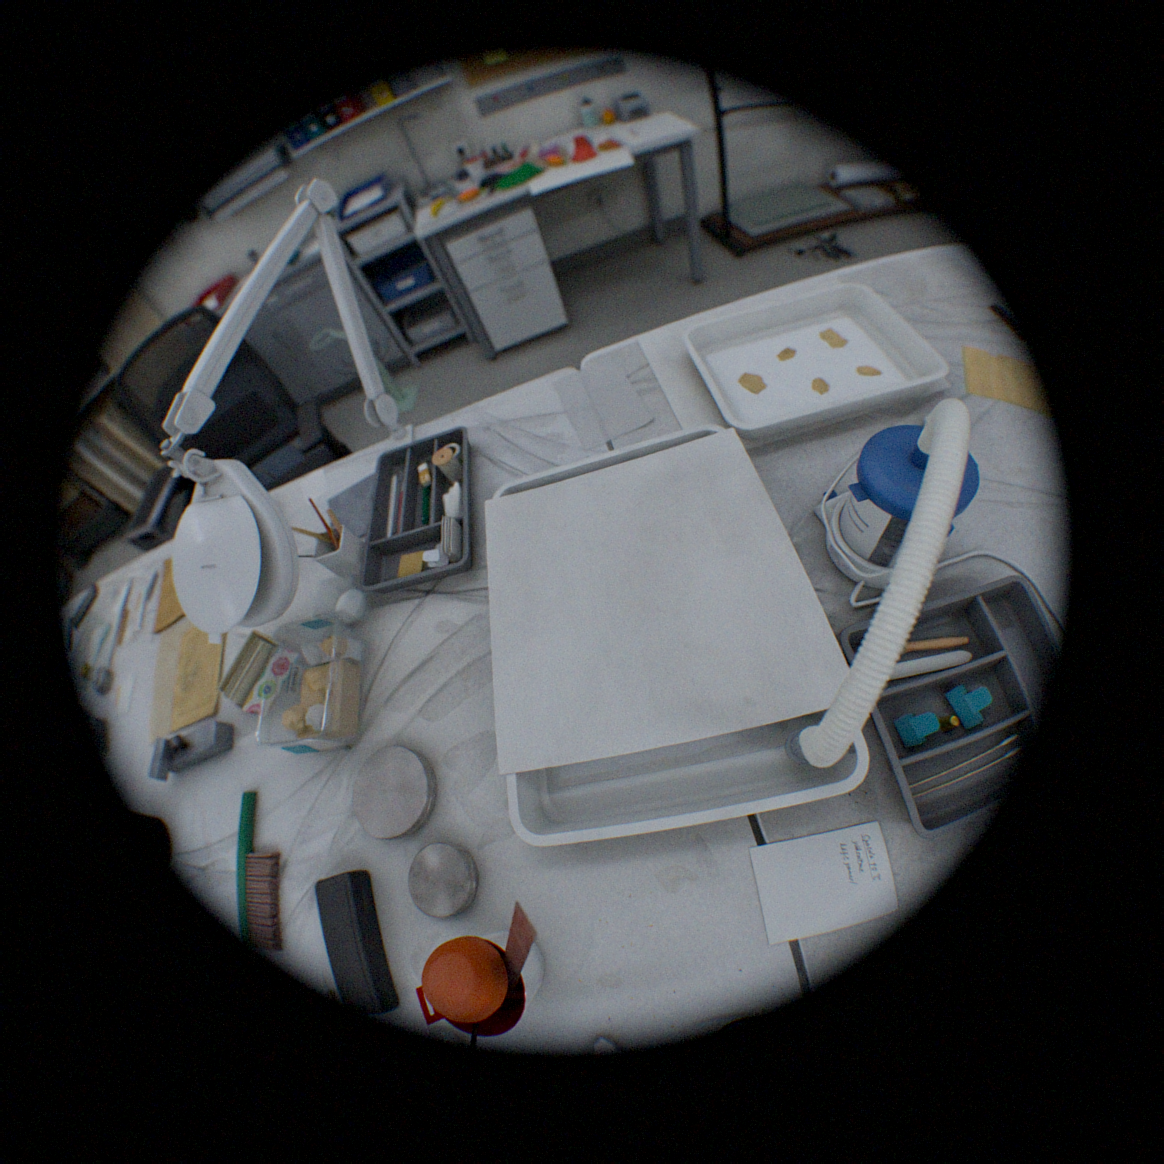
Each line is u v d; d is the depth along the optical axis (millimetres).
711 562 579
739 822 476
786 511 653
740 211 2383
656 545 616
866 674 288
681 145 1681
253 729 726
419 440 915
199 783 700
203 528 590
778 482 681
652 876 473
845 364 753
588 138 1749
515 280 2064
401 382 2561
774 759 495
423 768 583
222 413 1394
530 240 1924
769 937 407
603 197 2324
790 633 504
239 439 1468
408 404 2409
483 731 616
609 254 2633
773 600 529
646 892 466
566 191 2298
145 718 819
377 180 2013
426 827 568
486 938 407
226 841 626
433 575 748
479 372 2376
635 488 675
